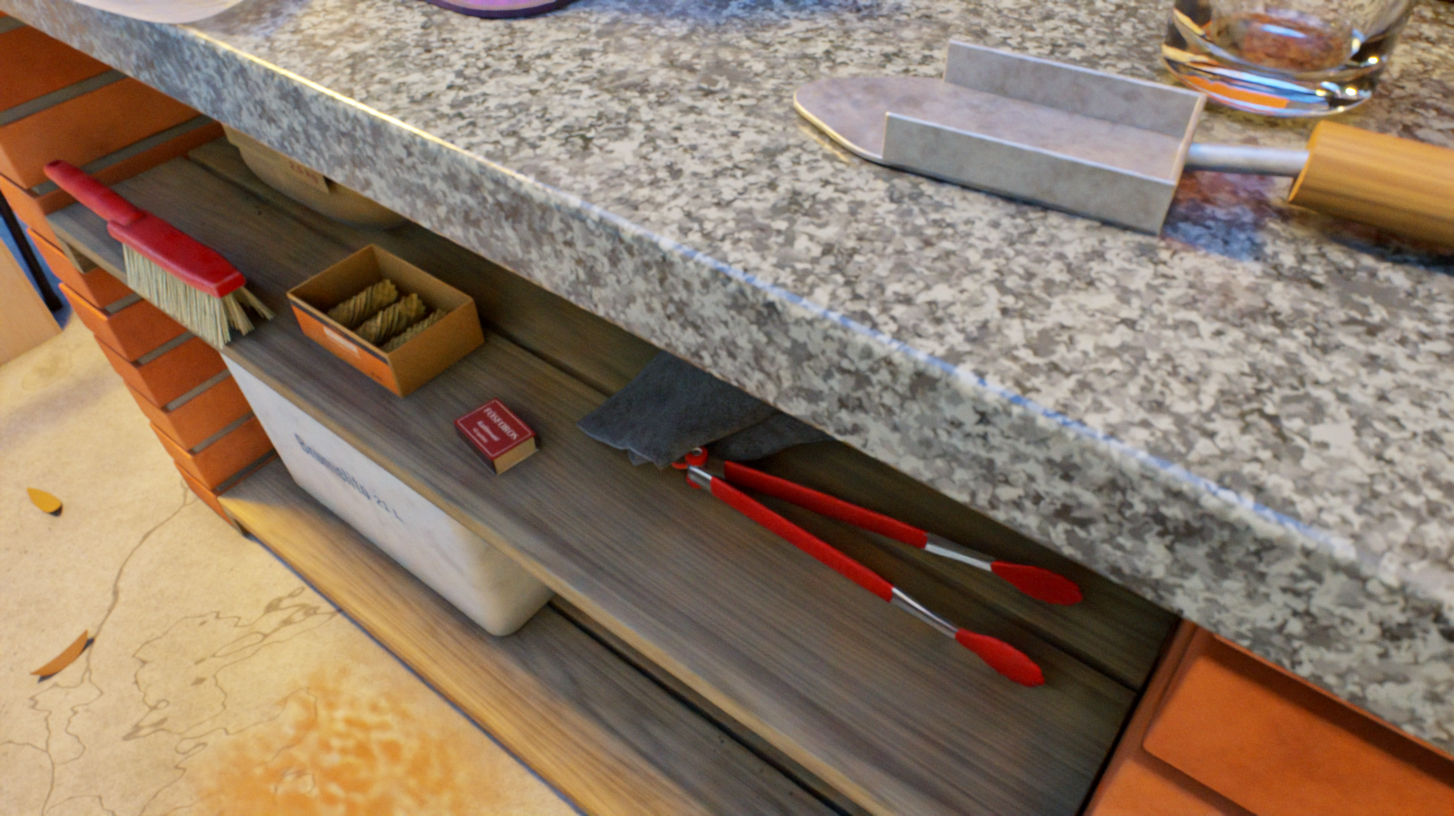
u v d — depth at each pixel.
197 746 1.052
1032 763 0.517
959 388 0.210
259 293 0.825
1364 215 0.236
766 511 0.614
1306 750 0.287
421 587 1.120
